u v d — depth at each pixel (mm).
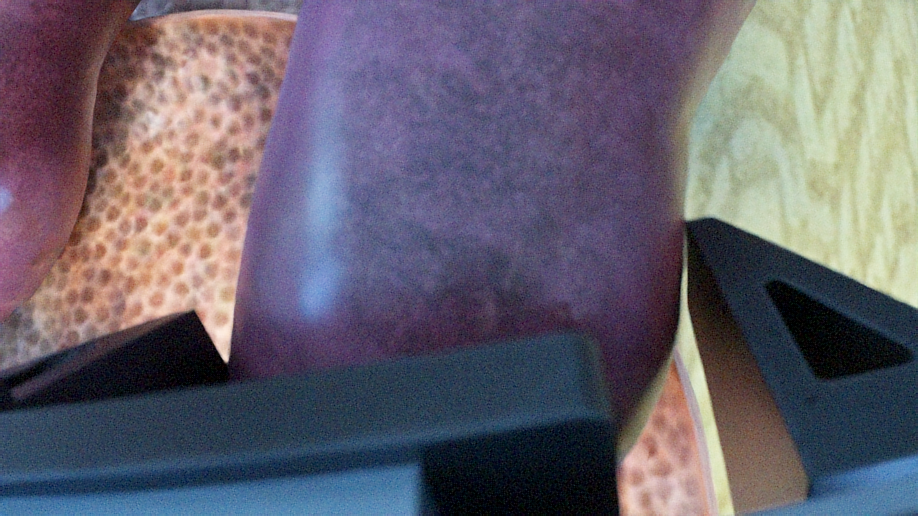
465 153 73
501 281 73
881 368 71
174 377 94
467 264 72
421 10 76
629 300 78
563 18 75
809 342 80
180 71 174
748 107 174
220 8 186
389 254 74
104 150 180
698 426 119
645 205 79
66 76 129
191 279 167
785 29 177
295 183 82
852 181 170
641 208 79
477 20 75
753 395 73
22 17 115
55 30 123
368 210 75
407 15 77
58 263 174
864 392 63
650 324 80
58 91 128
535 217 73
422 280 73
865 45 175
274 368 86
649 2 81
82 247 174
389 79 76
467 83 74
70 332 167
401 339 74
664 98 83
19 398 62
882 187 169
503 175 72
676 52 84
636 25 79
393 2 78
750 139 173
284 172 84
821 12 177
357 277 75
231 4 186
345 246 76
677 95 85
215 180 174
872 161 170
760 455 73
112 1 136
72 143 137
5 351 169
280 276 84
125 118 179
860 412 61
